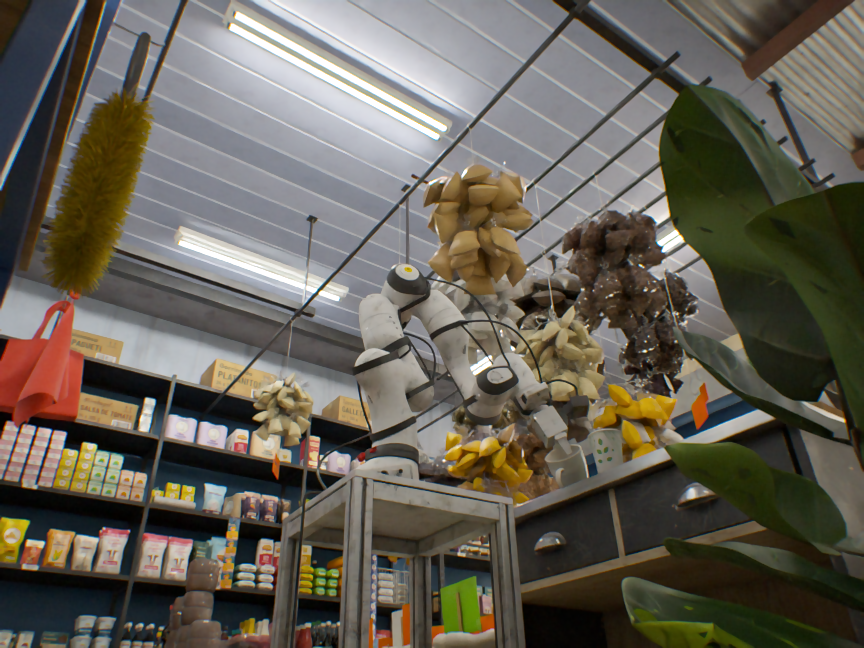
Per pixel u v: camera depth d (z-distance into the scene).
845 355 0.492
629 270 2.491
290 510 4.625
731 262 0.589
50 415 3.275
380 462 1.497
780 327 0.552
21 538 3.644
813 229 0.437
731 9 3.061
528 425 3.306
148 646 3.738
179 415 4.872
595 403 6.541
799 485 0.514
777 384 0.538
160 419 4.778
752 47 3.237
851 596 0.443
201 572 3.300
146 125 0.941
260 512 4.575
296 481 5.077
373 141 3.675
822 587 0.459
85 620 3.633
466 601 2.061
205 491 4.383
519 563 1.638
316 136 3.646
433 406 4.832
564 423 1.676
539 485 3.616
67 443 4.329
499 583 1.369
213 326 5.245
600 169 2.869
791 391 0.529
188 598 3.245
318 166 3.826
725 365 0.669
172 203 4.066
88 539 3.830
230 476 4.882
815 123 3.641
